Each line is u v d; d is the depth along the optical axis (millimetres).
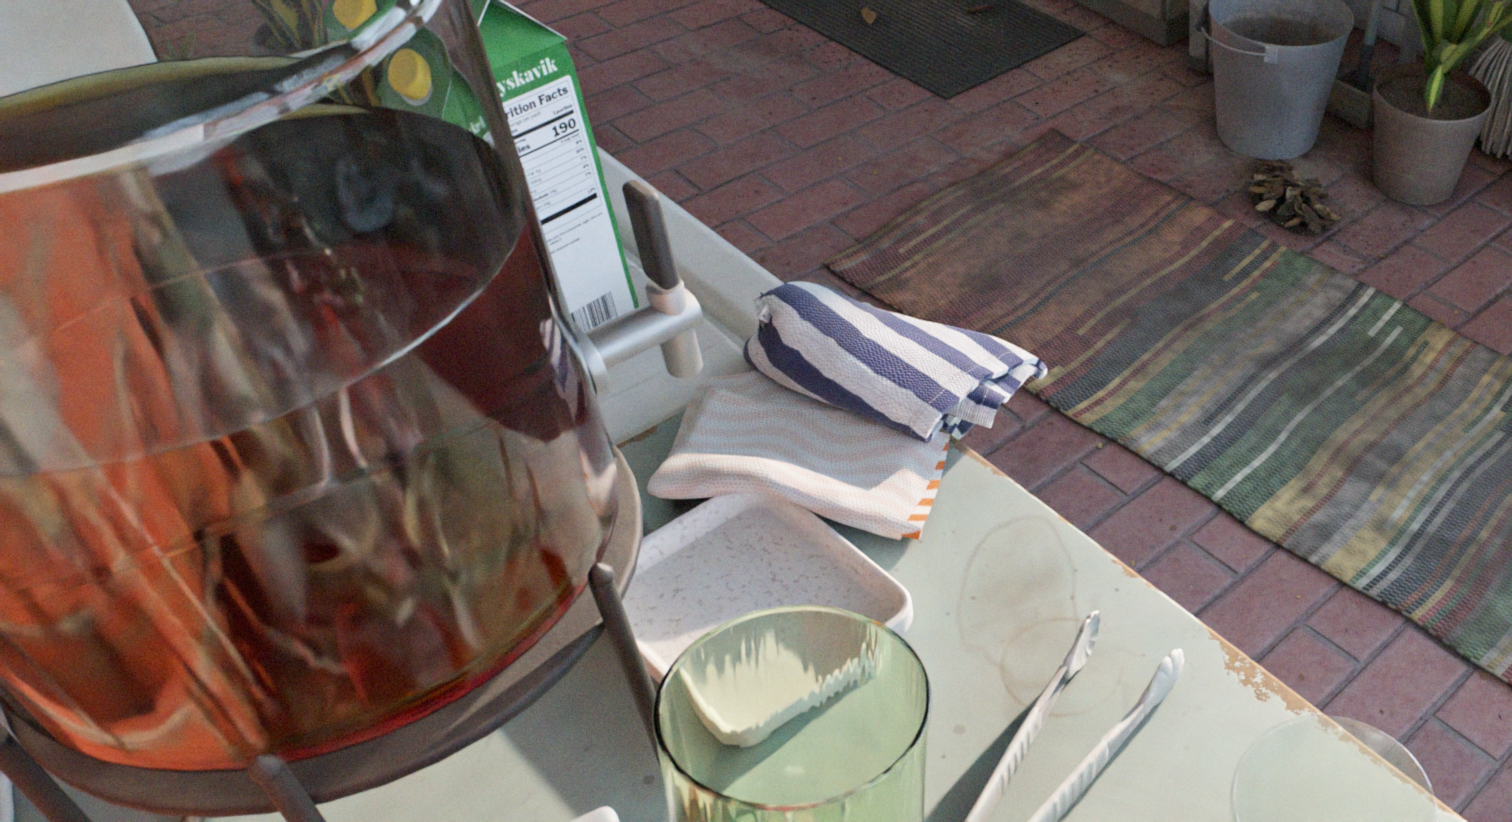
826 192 2419
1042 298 2235
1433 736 1668
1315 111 2562
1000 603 665
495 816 561
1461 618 1798
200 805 394
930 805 581
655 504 694
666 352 523
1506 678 1731
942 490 717
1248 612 1788
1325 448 2024
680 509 693
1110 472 1959
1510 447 2059
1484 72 2633
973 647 644
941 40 2849
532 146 712
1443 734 1671
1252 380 2125
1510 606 1823
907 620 639
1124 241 2369
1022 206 2424
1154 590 679
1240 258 2357
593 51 2710
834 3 2929
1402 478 1990
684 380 793
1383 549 1879
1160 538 1873
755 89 2656
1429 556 1878
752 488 669
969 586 671
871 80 2716
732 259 887
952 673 632
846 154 2514
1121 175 2519
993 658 640
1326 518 1914
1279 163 2536
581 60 2684
